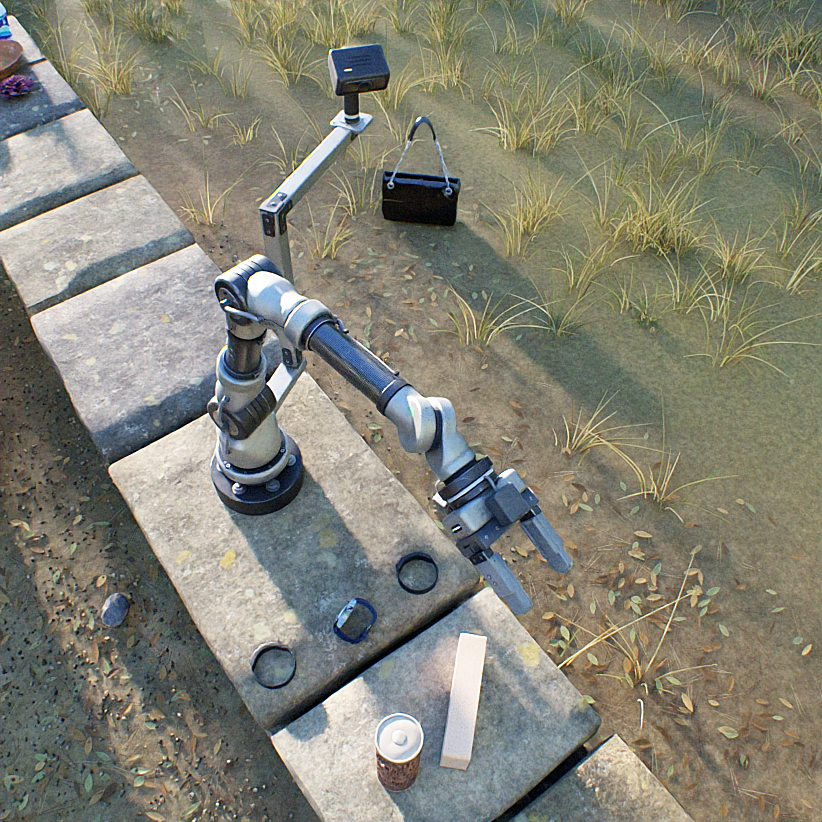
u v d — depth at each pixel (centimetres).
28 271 174.4
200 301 168.9
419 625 126.8
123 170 201.1
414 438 81.8
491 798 105.4
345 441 145.6
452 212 294.3
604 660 191.4
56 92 229.7
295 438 145.7
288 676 116.4
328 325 88.5
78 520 212.4
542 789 113.1
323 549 130.9
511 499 79.3
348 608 119.0
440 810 104.2
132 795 166.0
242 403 115.8
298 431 146.8
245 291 92.4
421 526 134.3
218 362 111.6
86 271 174.6
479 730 111.9
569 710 114.0
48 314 165.3
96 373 154.7
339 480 140.0
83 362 156.5
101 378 153.8
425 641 120.9
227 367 110.1
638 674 186.9
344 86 118.1
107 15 416.1
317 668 117.4
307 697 116.2
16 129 215.5
